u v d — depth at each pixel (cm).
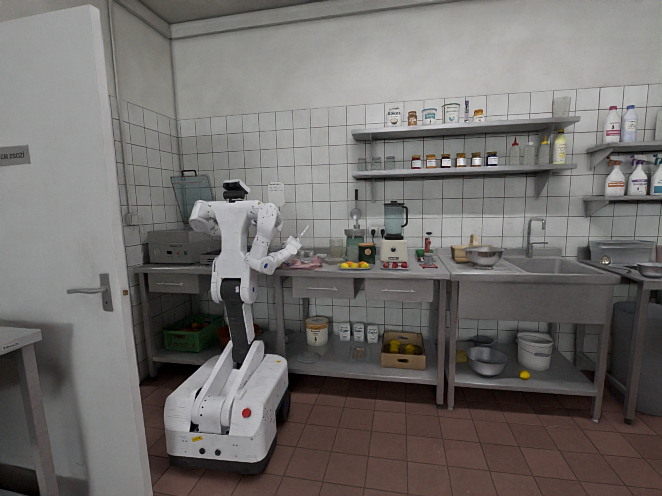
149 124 257.3
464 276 192.5
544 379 204.4
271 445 167.7
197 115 285.4
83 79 113.3
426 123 234.7
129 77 238.0
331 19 253.0
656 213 228.2
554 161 223.8
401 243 231.4
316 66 260.1
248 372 179.5
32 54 116.0
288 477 158.7
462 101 242.7
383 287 205.4
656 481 149.4
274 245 287.6
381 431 190.1
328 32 254.8
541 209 242.5
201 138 287.0
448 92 244.3
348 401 220.3
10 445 147.0
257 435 153.5
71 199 121.2
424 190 256.9
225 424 155.6
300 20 255.4
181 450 158.4
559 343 253.0
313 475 159.6
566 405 209.3
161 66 270.2
